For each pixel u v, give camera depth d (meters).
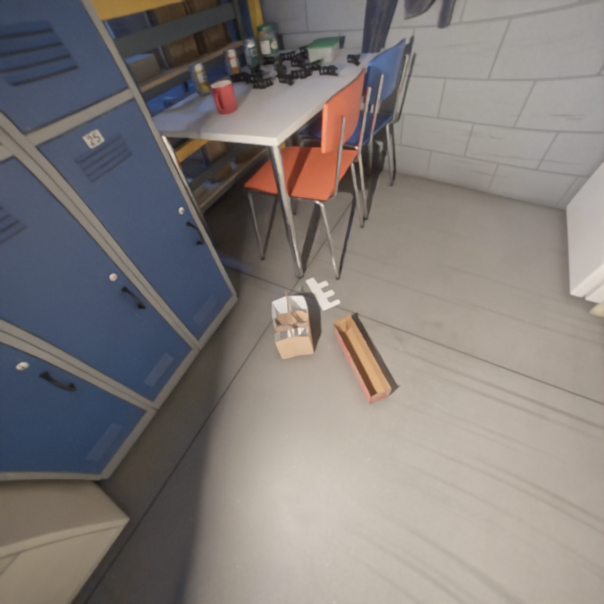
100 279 0.742
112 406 0.902
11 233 0.538
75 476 0.848
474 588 0.713
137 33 1.088
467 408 0.988
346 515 0.846
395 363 1.132
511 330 1.140
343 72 1.155
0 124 0.487
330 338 1.235
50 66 0.517
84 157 0.606
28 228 0.561
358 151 1.202
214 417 1.090
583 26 1.062
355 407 1.052
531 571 0.721
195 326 1.177
